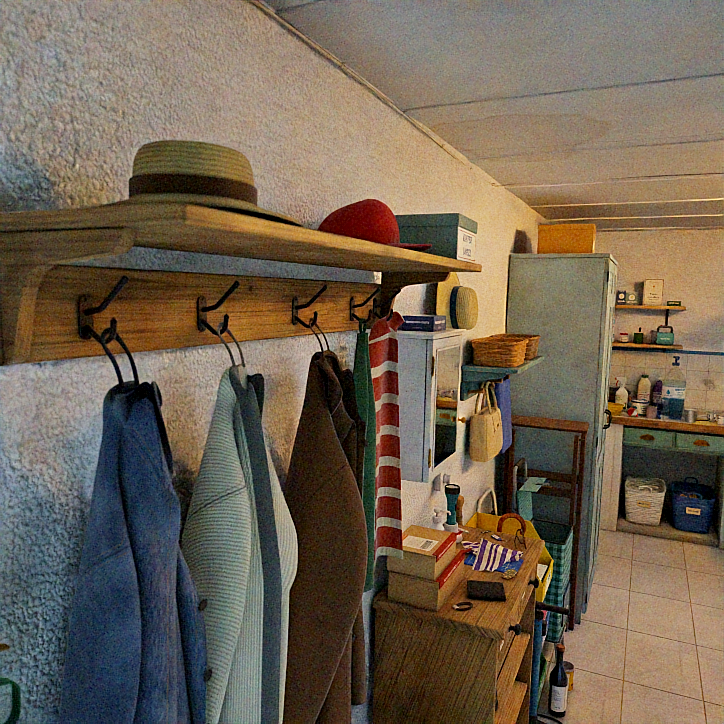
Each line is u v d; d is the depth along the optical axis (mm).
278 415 1349
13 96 751
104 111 875
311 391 1278
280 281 1270
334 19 1256
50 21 788
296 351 1401
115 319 813
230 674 1027
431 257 1261
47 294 781
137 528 797
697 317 4930
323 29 1304
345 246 907
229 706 1033
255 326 1200
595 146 2283
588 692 2814
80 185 848
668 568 4136
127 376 950
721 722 2630
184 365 1064
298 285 1335
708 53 1404
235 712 1038
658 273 5017
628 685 2872
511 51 1417
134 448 790
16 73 752
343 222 1271
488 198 2892
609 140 2192
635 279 5094
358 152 1618
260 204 1236
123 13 892
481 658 1759
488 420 2743
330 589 1267
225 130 1122
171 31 983
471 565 2131
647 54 1418
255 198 822
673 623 3432
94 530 787
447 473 2583
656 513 4738
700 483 5035
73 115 829
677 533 4625
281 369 1349
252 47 1176
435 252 1467
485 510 3287
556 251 3375
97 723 769
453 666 1798
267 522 1034
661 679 2922
